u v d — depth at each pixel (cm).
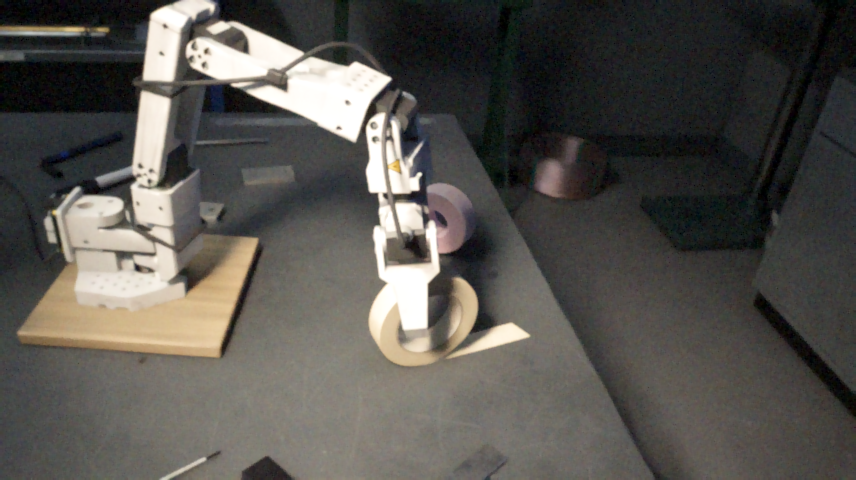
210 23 48.4
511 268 71.6
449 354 59.7
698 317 211.5
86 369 54.3
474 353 60.1
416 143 49.8
